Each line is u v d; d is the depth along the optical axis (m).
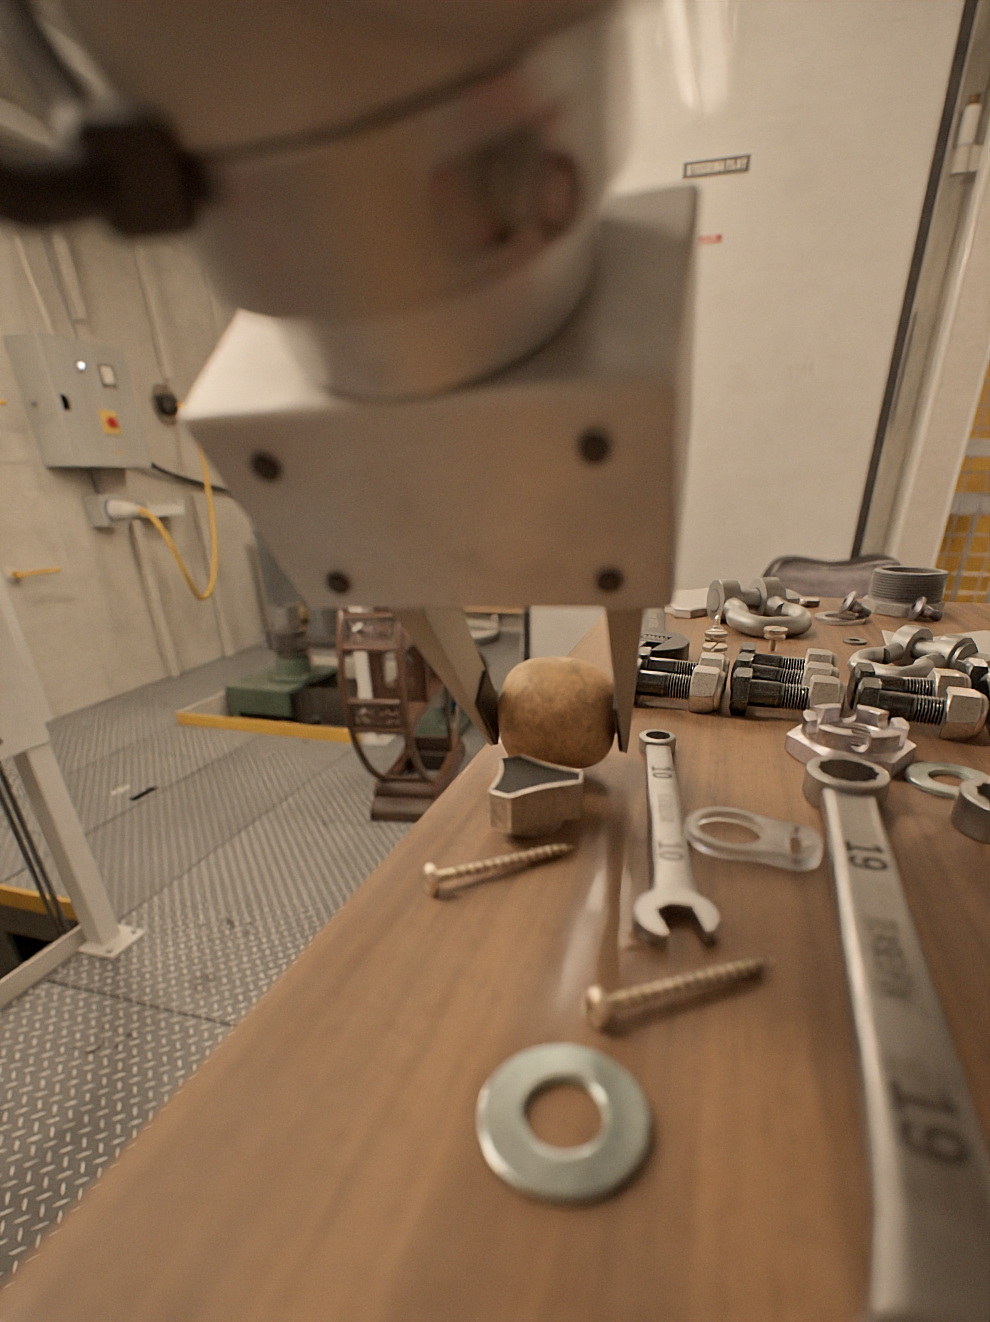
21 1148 1.039
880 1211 0.104
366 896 0.195
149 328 3.120
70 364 2.602
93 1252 0.106
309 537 0.147
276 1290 0.101
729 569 1.830
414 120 0.076
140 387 3.110
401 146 0.077
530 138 0.080
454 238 0.087
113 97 0.082
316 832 1.948
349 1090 0.133
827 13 1.321
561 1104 0.130
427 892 0.196
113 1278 0.103
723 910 0.187
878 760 0.260
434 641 0.208
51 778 1.307
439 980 0.162
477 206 0.086
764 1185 0.115
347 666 3.593
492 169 0.083
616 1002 0.147
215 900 1.641
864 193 1.421
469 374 0.109
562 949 0.172
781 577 1.532
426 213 0.083
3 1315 0.098
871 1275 0.098
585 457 0.114
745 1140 0.123
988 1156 0.112
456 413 0.113
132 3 0.069
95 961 1.439
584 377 0.105
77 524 2.887
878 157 1.391
